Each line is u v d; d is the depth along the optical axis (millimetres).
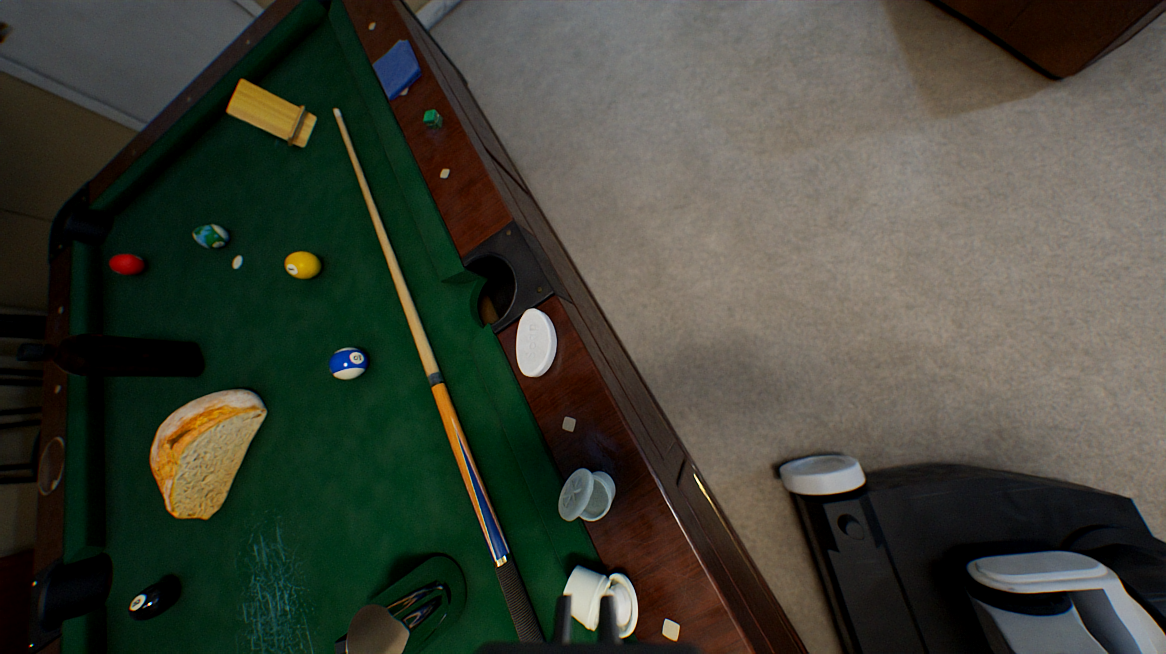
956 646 750
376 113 701
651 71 1490
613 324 1308
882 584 790
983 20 1094
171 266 889
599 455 430
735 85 1360
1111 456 856
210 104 920
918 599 783
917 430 978
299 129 813
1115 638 600
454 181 598
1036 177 1015
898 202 1108
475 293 604
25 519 1776
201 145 971
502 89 1732
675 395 1190
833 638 940
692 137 1369
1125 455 849
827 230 1154
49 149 1670
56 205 1847
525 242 527
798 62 1303
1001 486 780
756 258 1203
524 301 505
